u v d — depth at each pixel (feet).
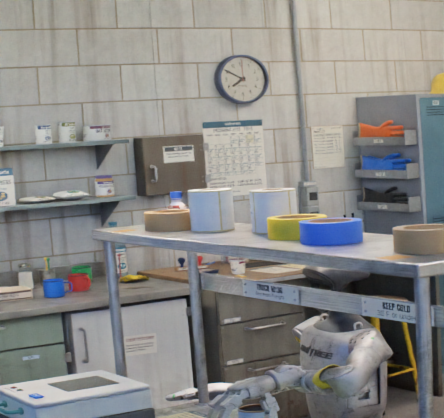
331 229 6.885
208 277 9.037
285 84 19.136
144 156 17.459
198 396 9.191
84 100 17.193
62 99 16.999
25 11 16.595
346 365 7.911
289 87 19.182
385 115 19.365
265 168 18.983
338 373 7.612
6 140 16.558
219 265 18.005
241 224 8.533
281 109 19.116
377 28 20.147
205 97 18.320
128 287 16.058
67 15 16.961
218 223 8.039
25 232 16.791
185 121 18.146
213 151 18.432
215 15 18.342
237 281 8.718
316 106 19.499
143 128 17.753
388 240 6.996
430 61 20.855
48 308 14.652
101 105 17.349
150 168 17.524
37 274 16.852
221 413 7.689
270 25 18.920
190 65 18.142
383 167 19.212
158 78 17.848
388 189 19.194
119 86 17.494
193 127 18.229
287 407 16.812
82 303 14.908
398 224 19.438
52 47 16.863
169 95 17.968
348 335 8.349
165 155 17.650
